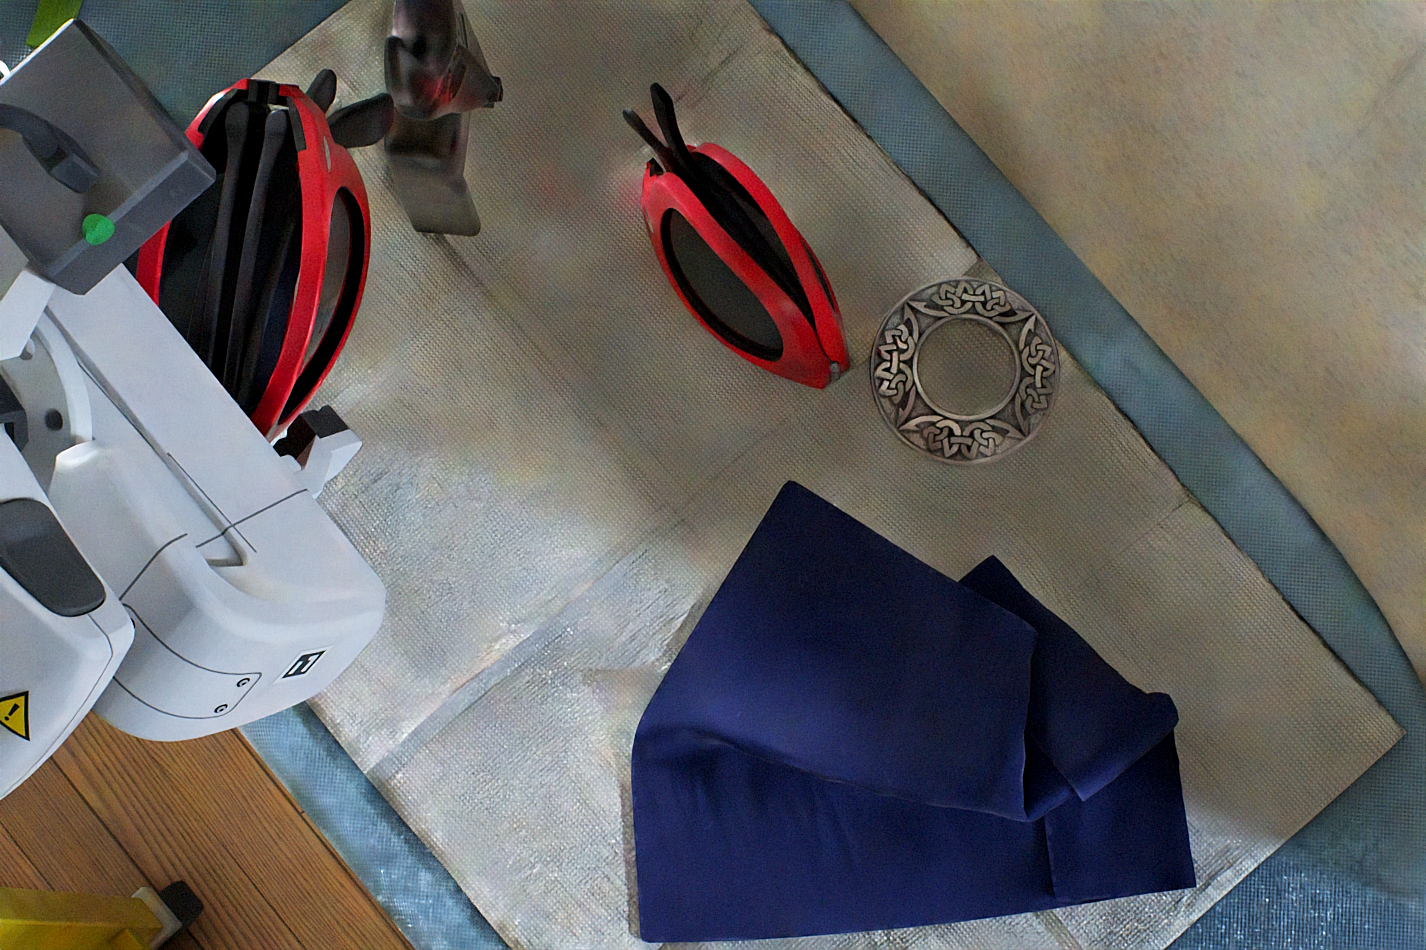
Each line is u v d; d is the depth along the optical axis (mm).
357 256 765
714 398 1003
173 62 1033
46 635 557
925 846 969
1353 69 859
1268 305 1086
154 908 1739
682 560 991
